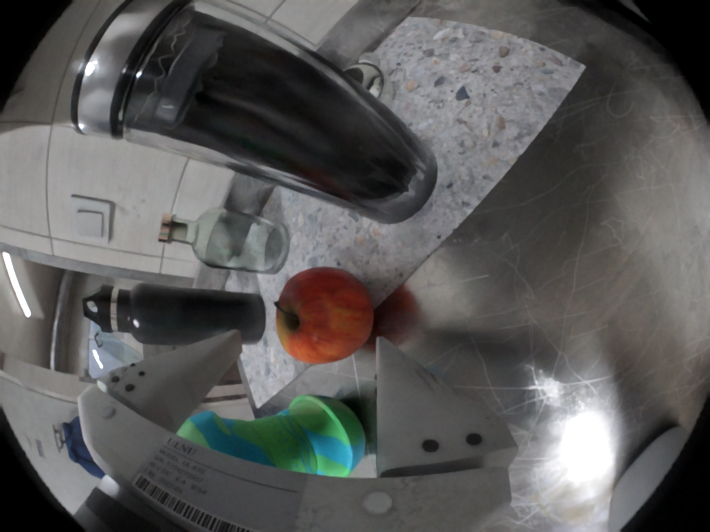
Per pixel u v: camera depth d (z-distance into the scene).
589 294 0.089
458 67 0.156
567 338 0.095
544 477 0.073
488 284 0.135
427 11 0.183
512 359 0.116
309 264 0.254
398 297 0.178
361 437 0.160
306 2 0.173
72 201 0.173
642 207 0.063
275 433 0.134
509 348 0.119
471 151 0.149
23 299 0.606
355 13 0.192
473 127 0.148
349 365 0.201
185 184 0.290
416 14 0.195
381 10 0.195
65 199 0.165
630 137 0.063
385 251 0.190
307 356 0.151
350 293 0.158
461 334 0.142
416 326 0.165
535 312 0.112
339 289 0.154
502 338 0.123
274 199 0.331
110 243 0.267
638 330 0.060
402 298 0.176
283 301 0.163
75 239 0.213
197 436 0.097
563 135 0.102
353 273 0.210
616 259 0.078
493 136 0.137
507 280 0.127
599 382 0.073
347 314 0.151
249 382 0.327
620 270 0.076
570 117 0.096
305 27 0.203
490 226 0.138
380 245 0.194
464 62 0.152
